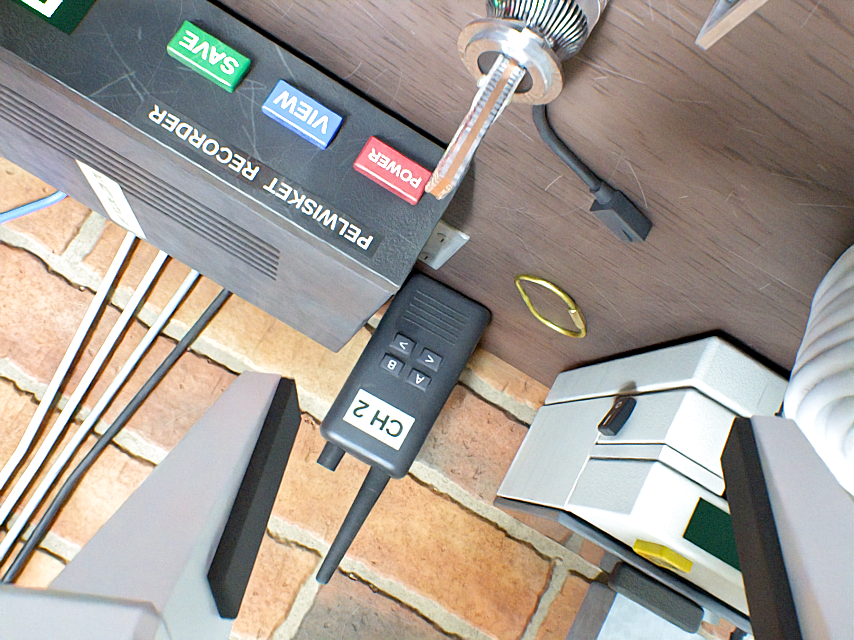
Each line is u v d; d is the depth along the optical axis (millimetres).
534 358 533
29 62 288
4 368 519
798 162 222
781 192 238
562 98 252
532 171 305
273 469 98
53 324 529
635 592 388
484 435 578
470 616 555
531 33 181
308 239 306
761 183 239
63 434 520
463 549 562
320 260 325
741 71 202
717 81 210
